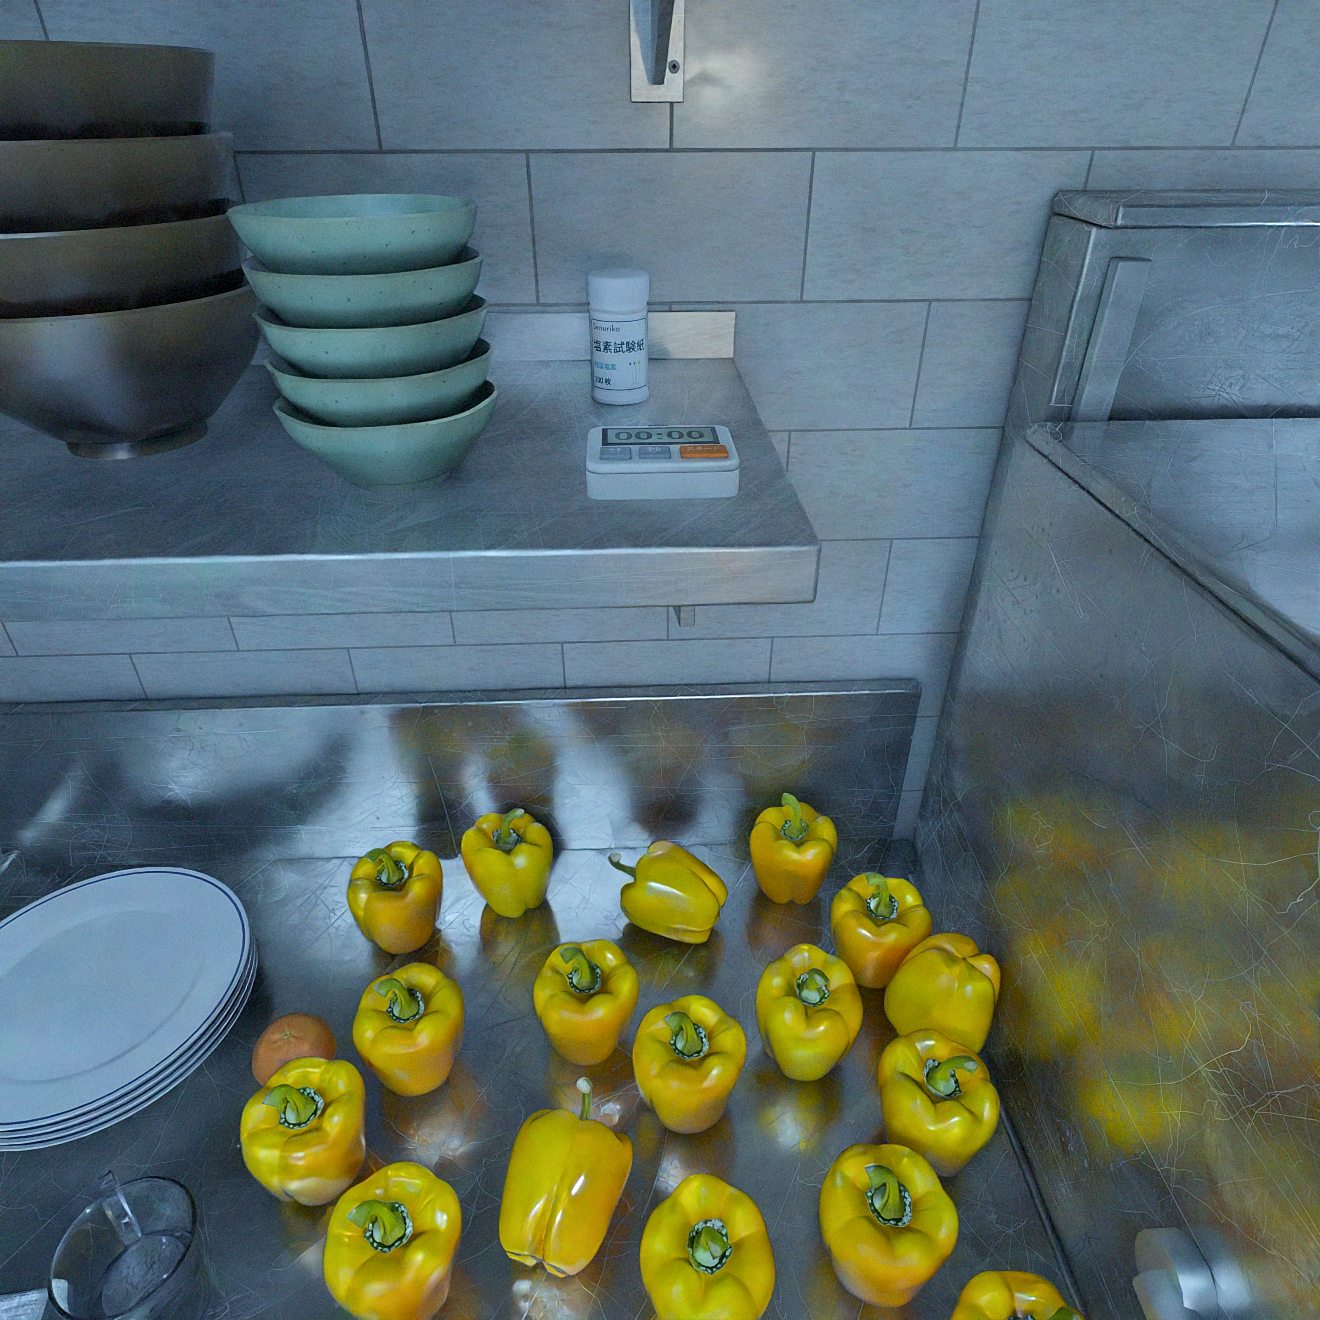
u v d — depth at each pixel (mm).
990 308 670
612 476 432
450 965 811
